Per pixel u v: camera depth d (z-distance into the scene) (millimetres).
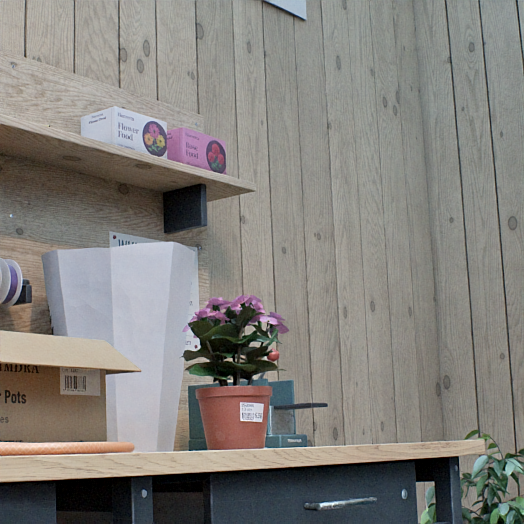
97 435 1713
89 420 1703
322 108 3229
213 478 1557
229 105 2865
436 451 1995
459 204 3611
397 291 3427
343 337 3142
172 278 2037
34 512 1288
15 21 2299
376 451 1830
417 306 3518
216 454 1501
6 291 2011
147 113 2572
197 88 2776
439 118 3697
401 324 3418
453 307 3580
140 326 2000
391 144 3532
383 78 3554
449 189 3641
